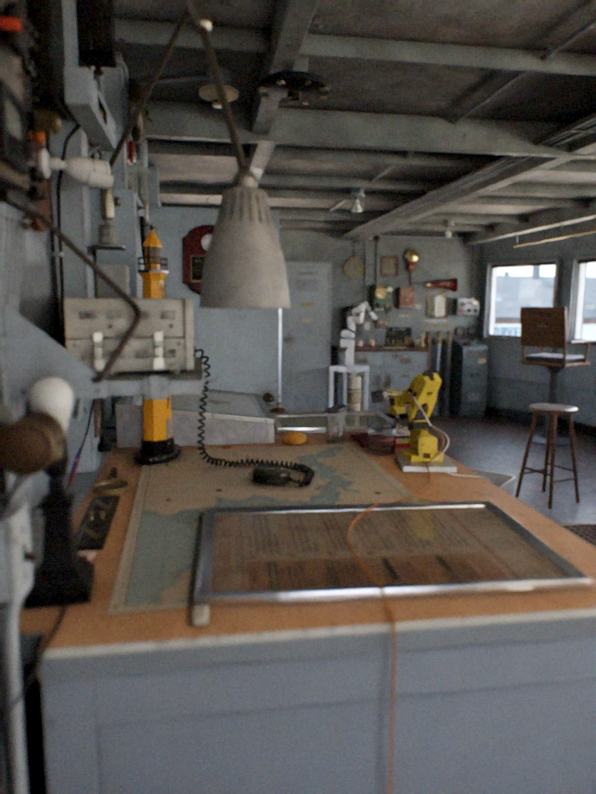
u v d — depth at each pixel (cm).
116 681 81.2
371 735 88.8
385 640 86.1
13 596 73.2
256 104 262.1
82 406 146.6
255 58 232.4
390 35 211.8
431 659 88.1
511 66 222.8
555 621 89.9
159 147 352.1
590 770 95.7
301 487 146.7
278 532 117.3
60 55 131.0
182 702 83.1
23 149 89.9
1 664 79.0
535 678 91.3
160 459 167.7
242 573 99.6
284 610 89.2
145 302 123.0
